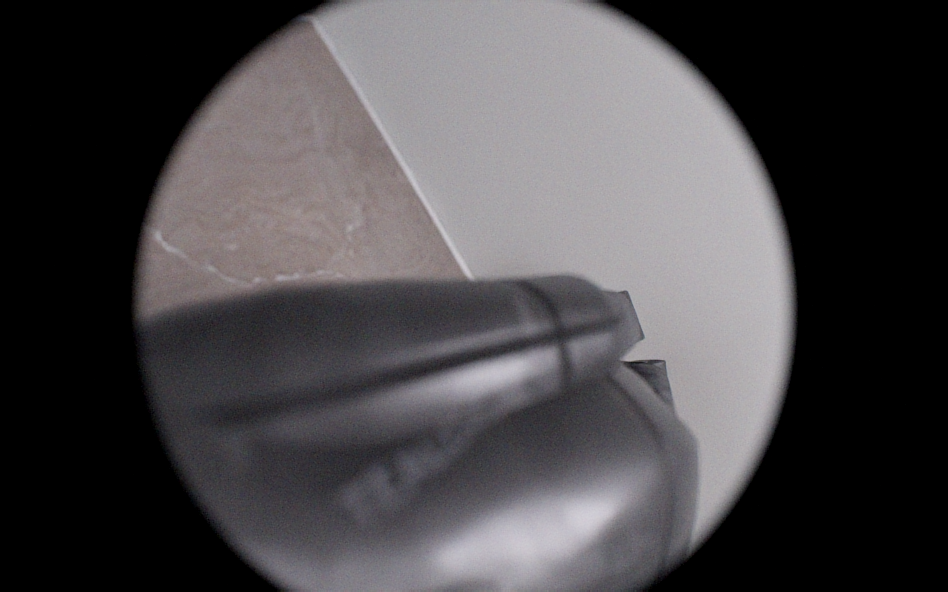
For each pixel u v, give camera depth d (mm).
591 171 342
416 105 456
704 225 289
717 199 271
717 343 323
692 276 316
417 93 445
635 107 285
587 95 308
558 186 374
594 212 359
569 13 276
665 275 335
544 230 411
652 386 52
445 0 349
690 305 329
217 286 279
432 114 445
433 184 501
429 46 397
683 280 324
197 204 287
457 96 407
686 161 276
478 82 379
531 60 327
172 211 266
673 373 372
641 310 369
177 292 253
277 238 335
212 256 284
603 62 283
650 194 312
